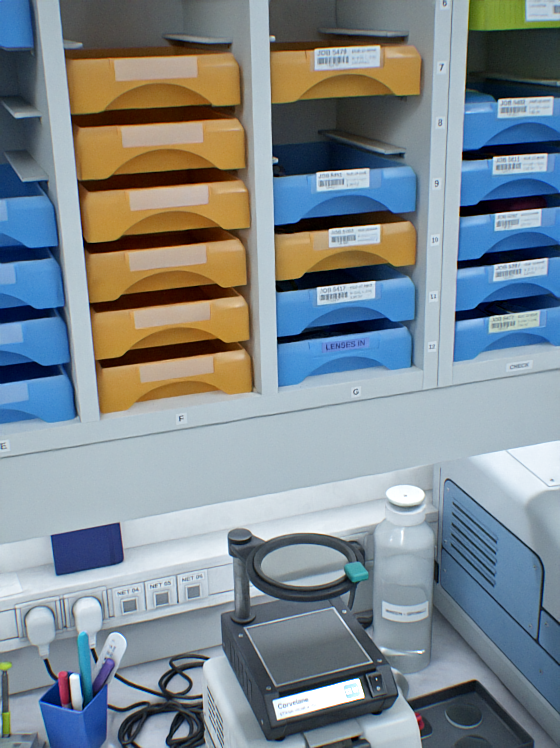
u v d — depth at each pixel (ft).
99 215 3.161
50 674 4.334
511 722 4.258
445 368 3.750
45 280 3.175
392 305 3.614
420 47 3.398
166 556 4.502
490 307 4.377
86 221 3.161
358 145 3.788
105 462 3.420
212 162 3.226
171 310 3.357
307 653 3.674
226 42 3.261
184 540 4.631
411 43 3.455
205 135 3.189
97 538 4.393
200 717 4.380
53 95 2.958
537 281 3.821
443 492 4.757
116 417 3.371
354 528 4.709
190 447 3.512
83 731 4.077
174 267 3.306
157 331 3.361
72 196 3.073
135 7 3.759
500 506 4.263
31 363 3.831
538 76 3.969
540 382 3.941
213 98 3.175
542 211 3.716
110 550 4.418
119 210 3.177
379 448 3.786
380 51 3.295
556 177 3.687
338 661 3.626
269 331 3.453
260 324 3.433
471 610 4.645
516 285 3.848
